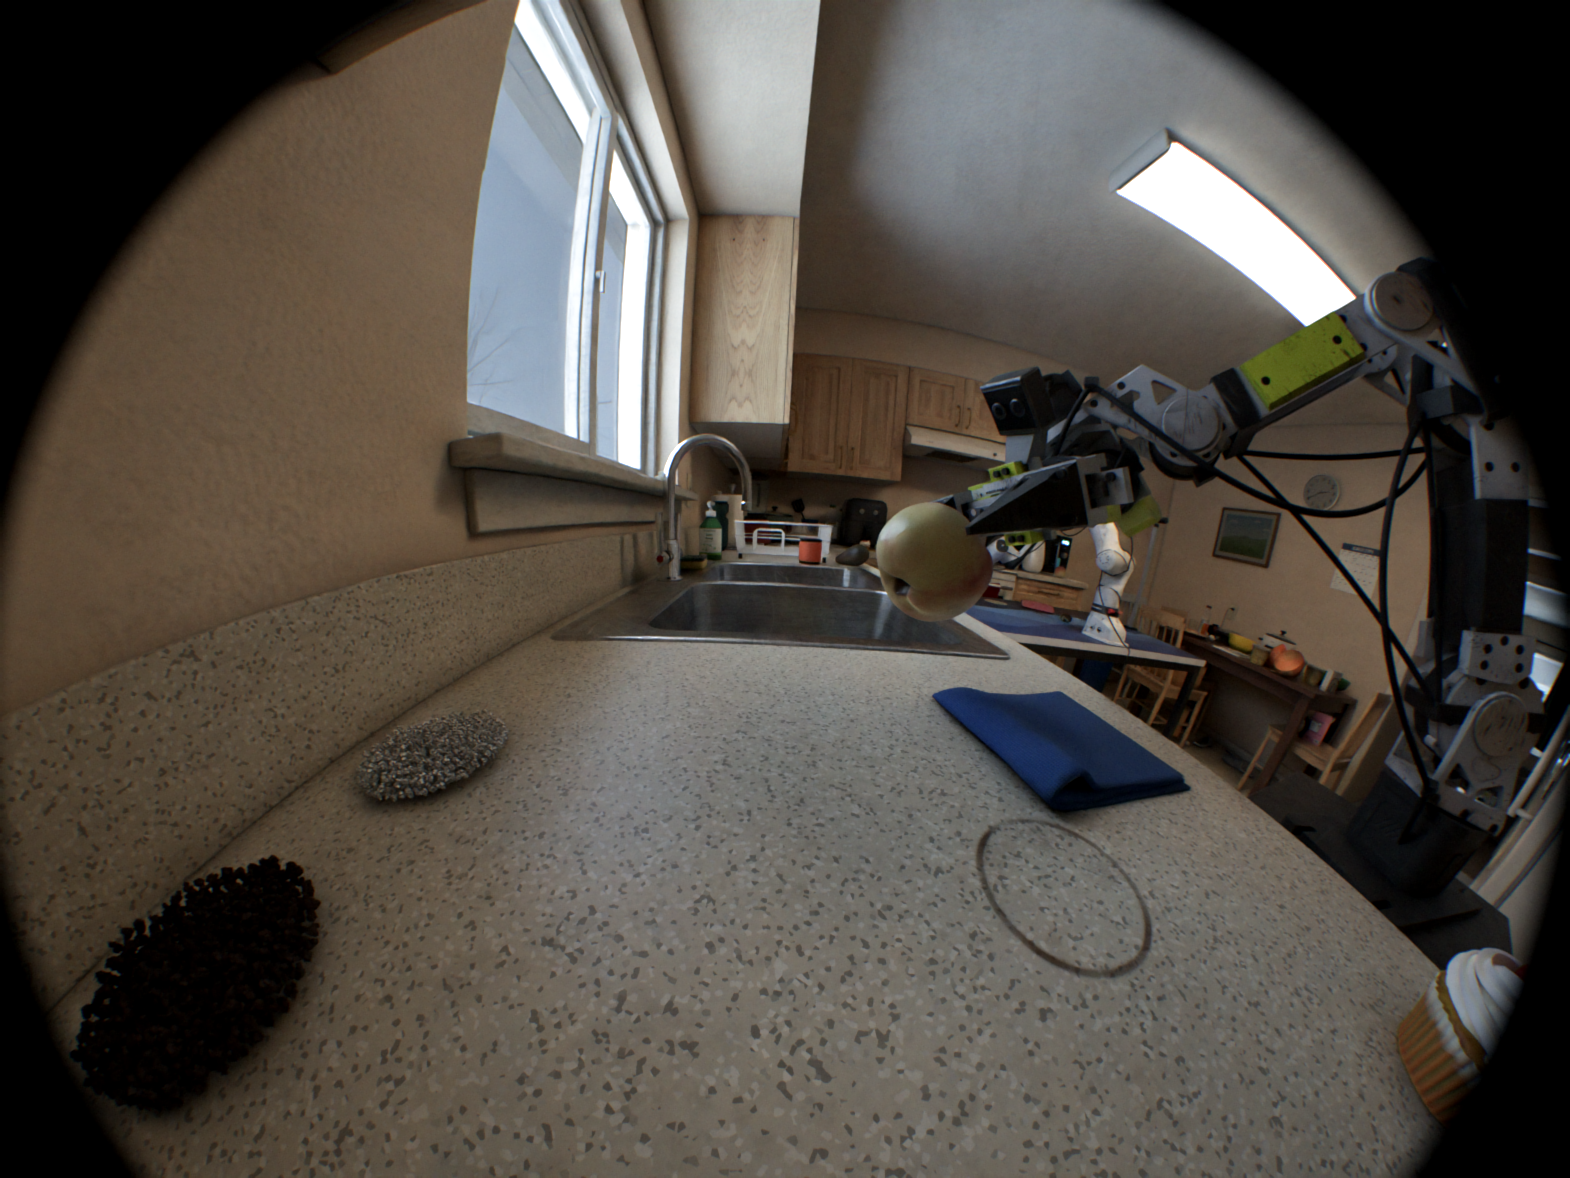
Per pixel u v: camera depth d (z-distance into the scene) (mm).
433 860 126
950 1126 64
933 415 2075
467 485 284
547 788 177
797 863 148
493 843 141
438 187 126
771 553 1233
